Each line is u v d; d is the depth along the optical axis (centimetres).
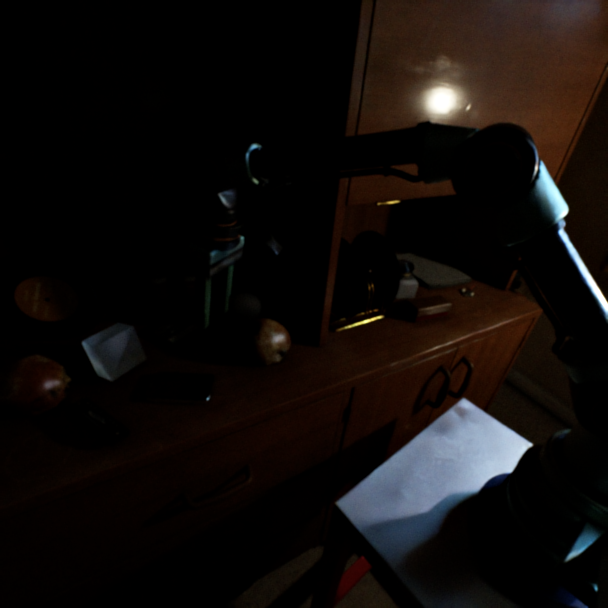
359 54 43.0
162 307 76.2
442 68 49.7
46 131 59.2
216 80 67.1
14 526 43.2
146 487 51.2
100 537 52.1
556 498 40.0
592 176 127.7
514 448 64.9
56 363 54.3
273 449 62.3
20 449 46.7
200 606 82.7
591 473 37.2
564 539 39.2
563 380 152.8
